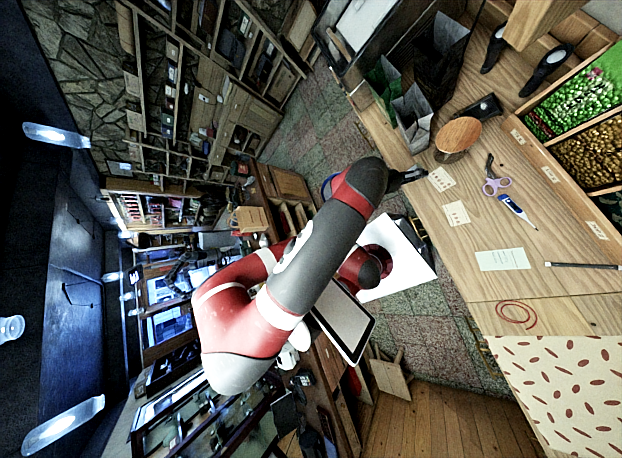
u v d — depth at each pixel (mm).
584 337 327
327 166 1851
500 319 421
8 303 1133
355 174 227
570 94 270
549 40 303
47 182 1526
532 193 369
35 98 1410
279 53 1666
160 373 3234
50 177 1554
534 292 376
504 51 379
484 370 1015
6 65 1183
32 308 1199
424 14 389
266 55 1850
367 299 792
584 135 276
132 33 1253
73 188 2409
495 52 349
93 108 1687
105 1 1144
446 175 485
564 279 343
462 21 426
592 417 322
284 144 2391
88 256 2739
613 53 211
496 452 757
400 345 1402
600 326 313
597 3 239
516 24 174
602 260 308
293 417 1020
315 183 2003
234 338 196
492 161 411
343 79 489
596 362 317
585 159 289
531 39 174
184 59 1612
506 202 395
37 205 1424
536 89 350
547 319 363
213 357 190
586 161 289
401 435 982
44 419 1083
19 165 1434
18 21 1042
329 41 588
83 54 1320
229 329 209
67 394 1743
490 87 402
